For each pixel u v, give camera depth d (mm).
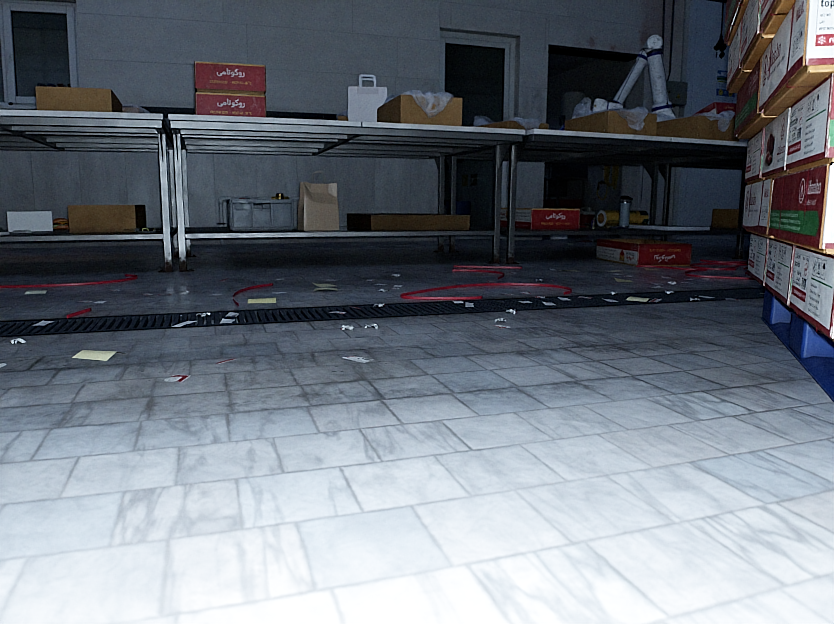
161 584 638
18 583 631
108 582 639
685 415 1176
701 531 751
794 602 609
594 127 4251
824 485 872
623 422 1138
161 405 1215
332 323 2072
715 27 7422
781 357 1635
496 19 6659
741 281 3340
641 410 1205
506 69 6931
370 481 890
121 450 989
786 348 1741
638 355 1653
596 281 3279
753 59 1657
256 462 952
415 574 664
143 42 5651
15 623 568
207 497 834
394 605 611
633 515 792
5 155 5453
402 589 637
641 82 7399
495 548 716
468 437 1063
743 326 2064
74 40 5554
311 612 598
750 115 1757
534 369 1507
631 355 1652
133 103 5711
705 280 3369
